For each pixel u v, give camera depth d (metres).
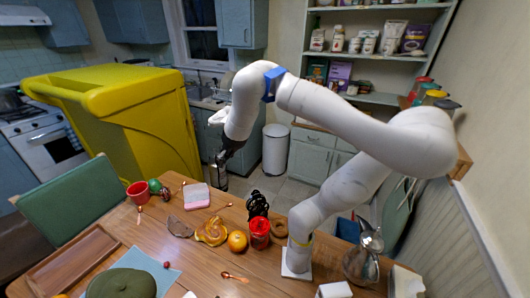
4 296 1.213
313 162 2.018
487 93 0.703
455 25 1.131
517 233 0.466
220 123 0.523
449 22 1.232
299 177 2.188
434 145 0.270
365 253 0.672
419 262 0.849
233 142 0.530
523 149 0.508
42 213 0.978
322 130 1.788
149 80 1.290
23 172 1.828
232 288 0.737
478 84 0.769
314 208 0.625
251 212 0.903
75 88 1.291
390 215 1.119
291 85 0.360
